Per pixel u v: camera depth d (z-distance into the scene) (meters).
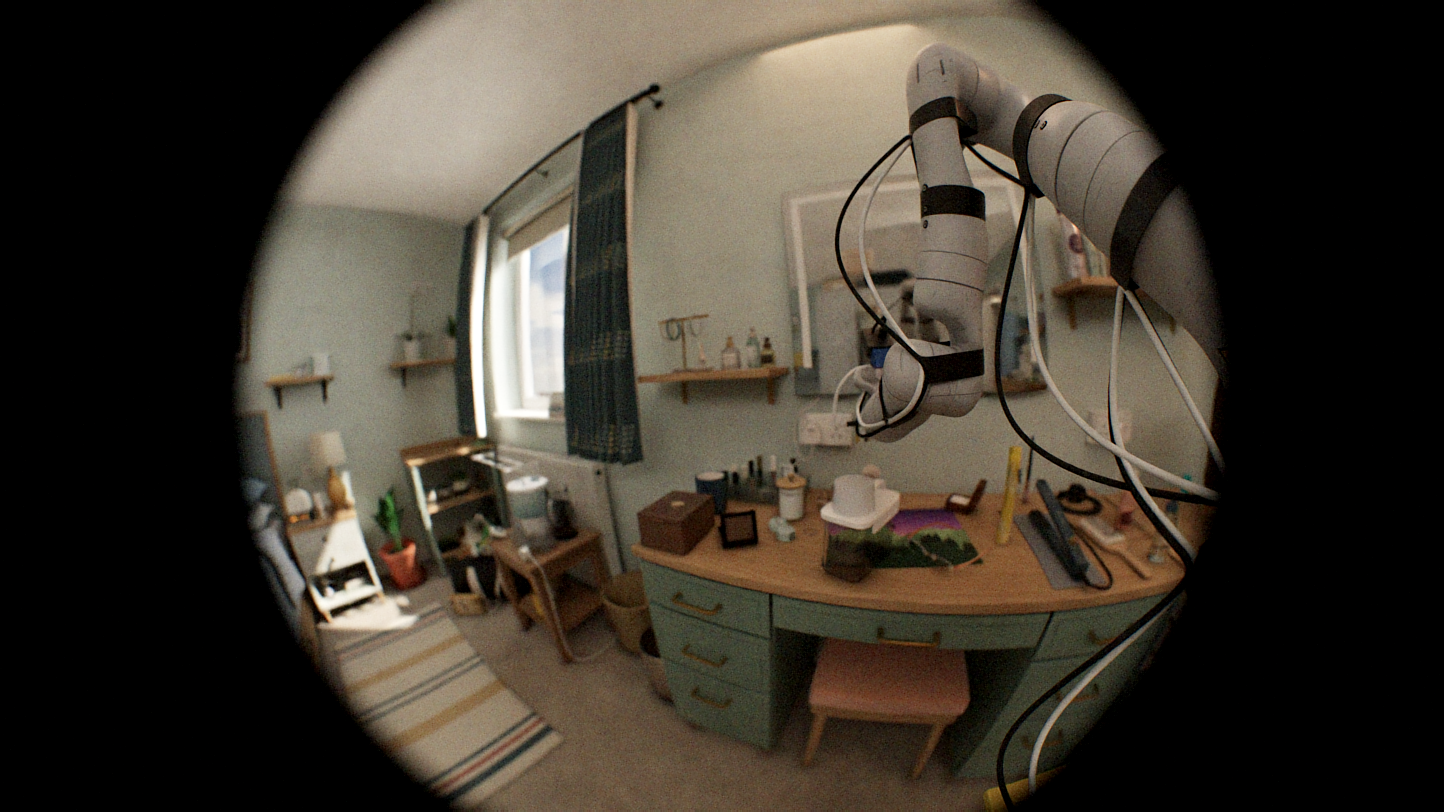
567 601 1.226
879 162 0.283
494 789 0.373
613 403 1.061
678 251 1.103
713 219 1.030
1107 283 0.427
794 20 0.695
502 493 1.958
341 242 1.027
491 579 1.301
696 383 1.127
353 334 1.205
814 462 0.975
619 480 1.357
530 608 1.139
